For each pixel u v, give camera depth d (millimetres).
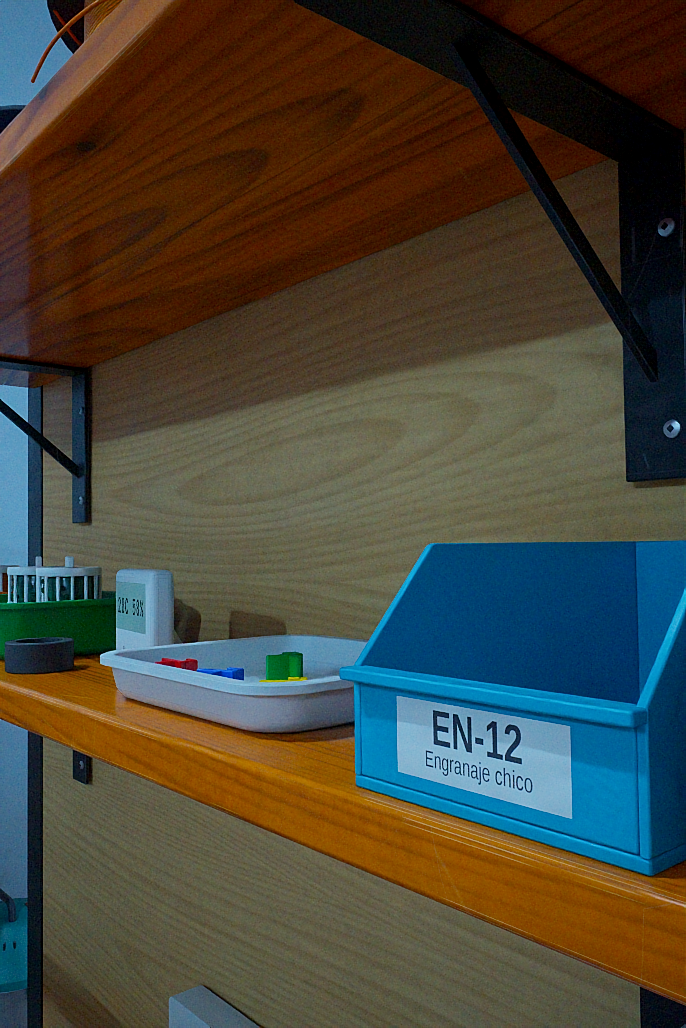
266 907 596
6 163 395
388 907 503
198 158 385
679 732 201
